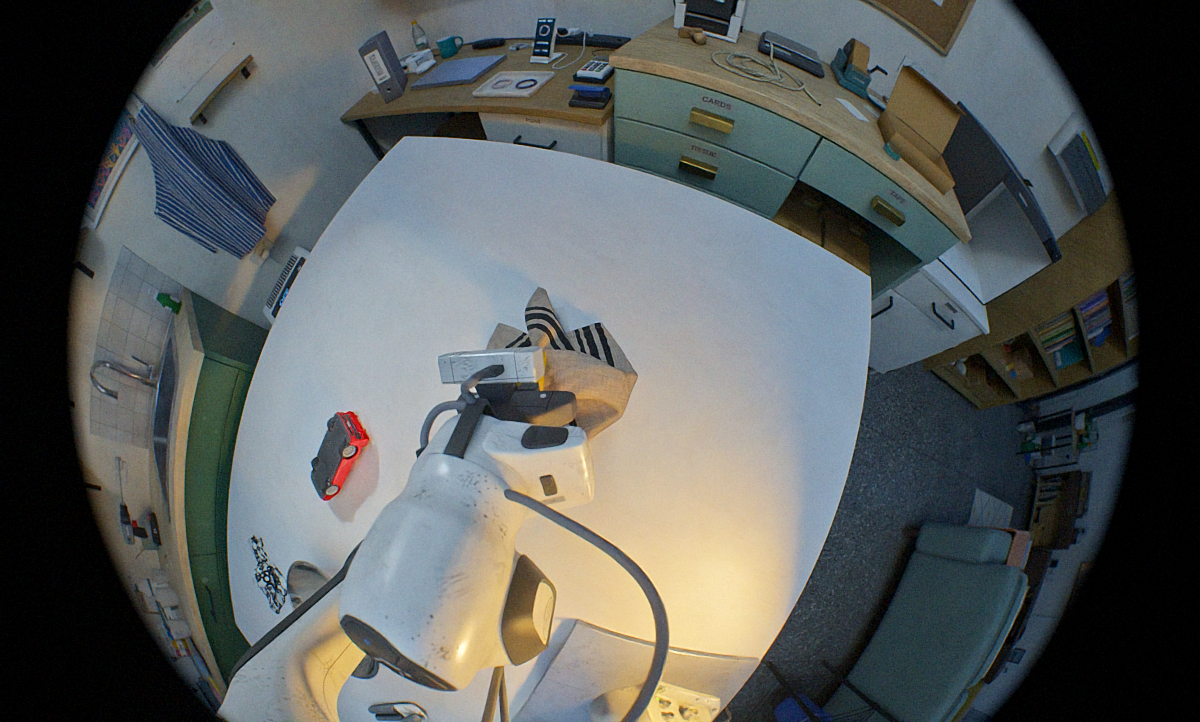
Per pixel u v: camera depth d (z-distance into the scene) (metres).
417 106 0.668
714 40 0.486
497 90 0.645
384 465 0.405
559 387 0.393
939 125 0.288
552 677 0.288
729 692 0.262
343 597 0.078
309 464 0.398
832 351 0.447
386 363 0.456
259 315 0.773
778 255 0.502
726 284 0.484
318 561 0.338
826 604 0.824
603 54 0.716
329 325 0.482
